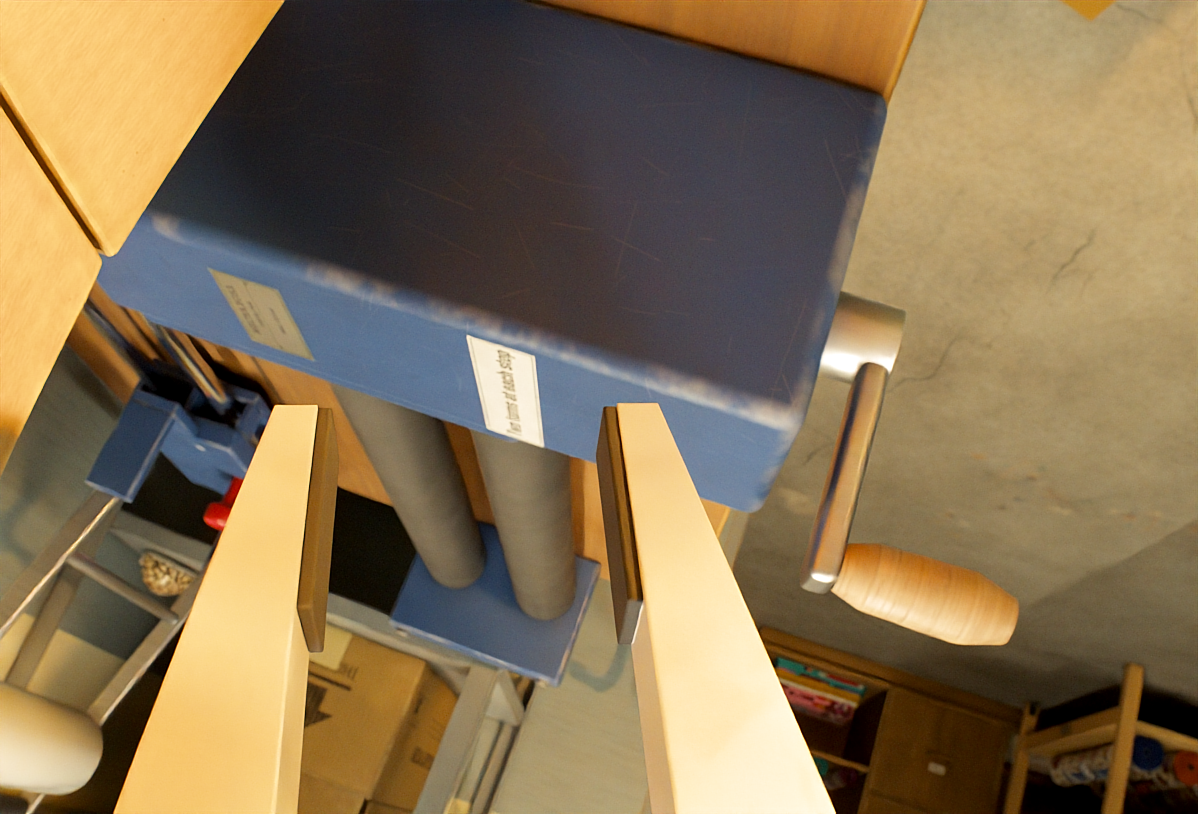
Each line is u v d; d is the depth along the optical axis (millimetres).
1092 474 2170
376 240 365
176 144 246
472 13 413
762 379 340
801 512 2950
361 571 1859
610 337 347
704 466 389
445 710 1539
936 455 2351
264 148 383
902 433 2315
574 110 390
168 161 245
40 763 932
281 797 104
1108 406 1919
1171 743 3105
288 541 122
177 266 395
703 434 364
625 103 392
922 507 2632
